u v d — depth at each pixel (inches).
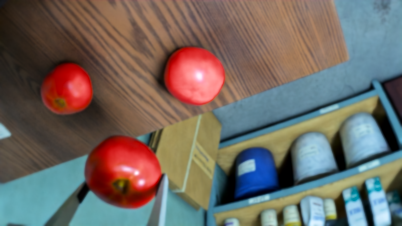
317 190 50.56
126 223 38.51
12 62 13.88
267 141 65.77
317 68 13.70
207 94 12.29
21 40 12.93
